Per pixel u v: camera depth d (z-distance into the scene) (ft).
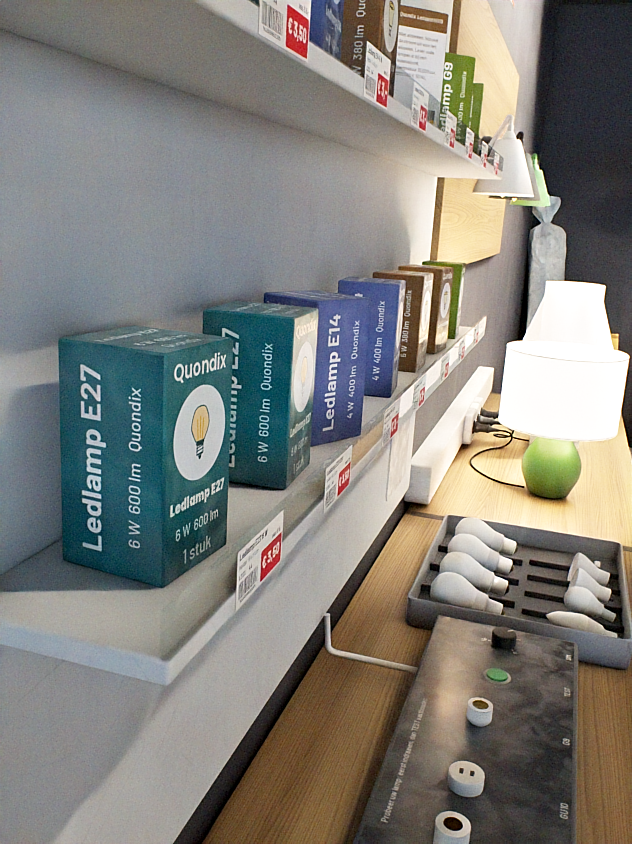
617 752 2.933
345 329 2.084
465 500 5.475
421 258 4.449
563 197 14.588
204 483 1.346
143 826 1.945
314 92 1.566
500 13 6.748
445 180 4.788
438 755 2.603
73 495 1.313
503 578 4.149
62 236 1.340
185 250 1.765
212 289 1.924
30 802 1.467
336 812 2.560
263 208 2.163
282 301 2.080
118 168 1.473
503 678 3.039
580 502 5.567
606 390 5.159
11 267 1.229
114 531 1.293
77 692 1.574
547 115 14.376
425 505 5.336
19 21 1.076
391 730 2.984
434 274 3.553
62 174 1.318
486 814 2.356
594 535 4.986
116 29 1.092
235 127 1.929
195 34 1.095
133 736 1.831
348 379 2.134
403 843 2.229
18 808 1.433
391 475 4.382
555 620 3.649
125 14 1.000
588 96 14.107
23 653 1.387
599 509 5.451
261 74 1.391
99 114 1.395
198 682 2.160
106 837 1.769
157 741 1.959
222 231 1.935
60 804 1.568
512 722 2.797
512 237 10.973
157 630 1.154
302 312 1.754
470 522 4.495
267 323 1.681
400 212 3.787
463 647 3.269
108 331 1.353
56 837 1.569
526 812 2.373
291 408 1.724
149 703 1.889
